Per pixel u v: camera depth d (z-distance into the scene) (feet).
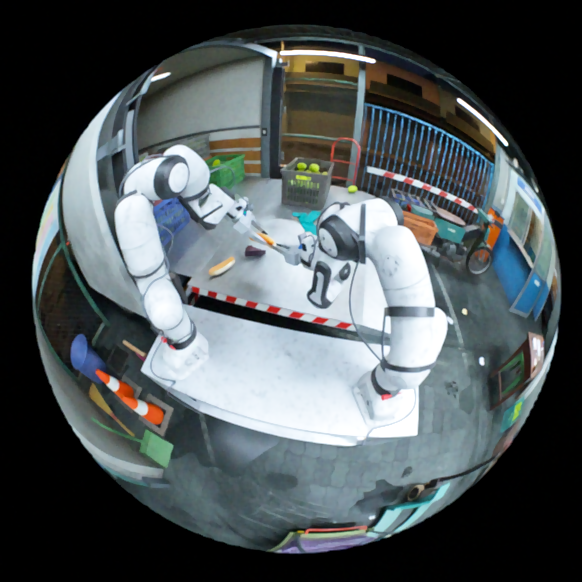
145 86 0.573
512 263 6.901
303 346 2.721
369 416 2.052
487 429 3.044
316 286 2.370
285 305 3.159
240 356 2.567
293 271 3.662
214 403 2.108
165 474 2.594
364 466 3.355
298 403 2.200
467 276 8.115
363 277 3.658
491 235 7.998
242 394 2.228
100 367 3.843
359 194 6.400
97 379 3.602
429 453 3.274
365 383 2.118
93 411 2.461
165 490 2.106
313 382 2.388
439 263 8.551
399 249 1.177
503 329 5.878
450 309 6.640
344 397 2.258
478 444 2.766
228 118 5.532
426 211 7.059
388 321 3.114
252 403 2.164
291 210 5.216
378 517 1.945
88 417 1.698
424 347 1.263
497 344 5.397
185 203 1.889
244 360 2.534
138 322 5.608
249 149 6.424
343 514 2.313
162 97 4.304
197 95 4.635
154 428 3.463
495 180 6.444
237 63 3.475
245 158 6.696
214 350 2.588
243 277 3.508
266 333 2.825
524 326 5.838
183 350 2.196
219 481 2.912
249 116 5.433
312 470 3.355
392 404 1.921
